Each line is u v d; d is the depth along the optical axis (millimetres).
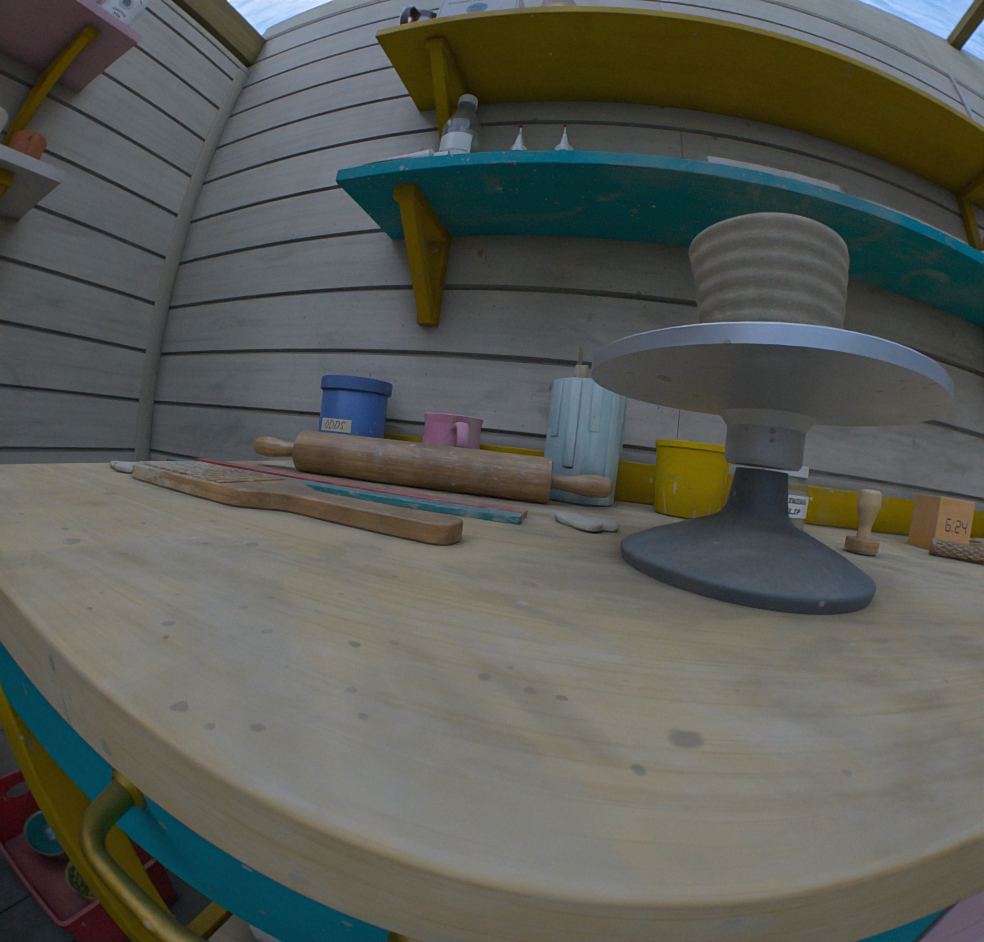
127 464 306
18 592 76
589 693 91
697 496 454
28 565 93
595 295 629
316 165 753
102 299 678
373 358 720
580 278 631
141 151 637
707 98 522
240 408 803
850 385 142
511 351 661
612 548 264
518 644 116
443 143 560
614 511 469
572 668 103
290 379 764
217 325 816
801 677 94
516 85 596
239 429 798
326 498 255
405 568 177
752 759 62
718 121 555
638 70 503
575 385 494
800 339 125
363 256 724
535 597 159
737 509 215
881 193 476
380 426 620
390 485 476
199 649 84
